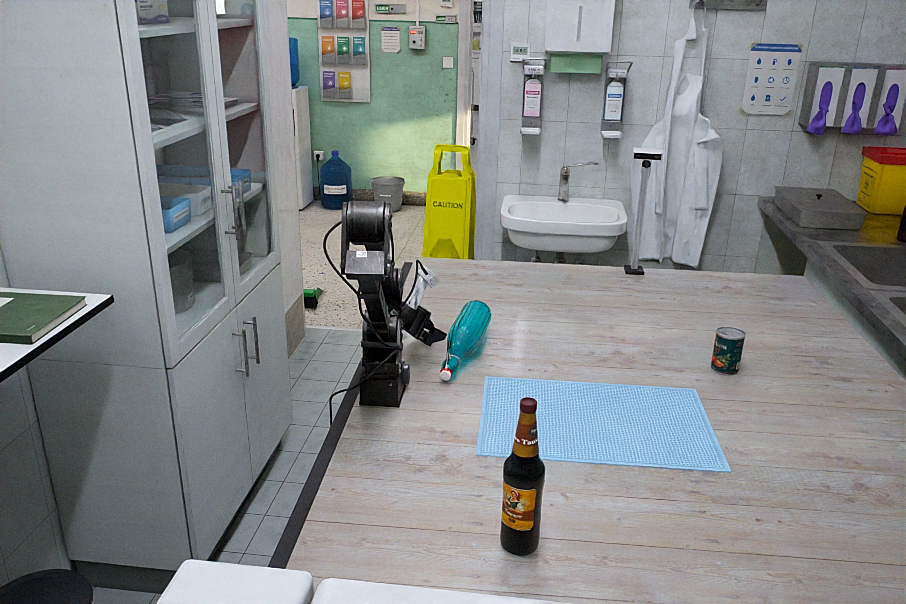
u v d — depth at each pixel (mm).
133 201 1856
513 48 3371
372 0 6005
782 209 3263
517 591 1172
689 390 1771
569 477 1449
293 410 3381
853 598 1174
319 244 5543
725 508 1372
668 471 1474
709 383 1810
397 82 6220
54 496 2251
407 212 6379
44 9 1706
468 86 6164
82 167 1838
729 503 1386
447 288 2342
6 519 2047
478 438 1562
